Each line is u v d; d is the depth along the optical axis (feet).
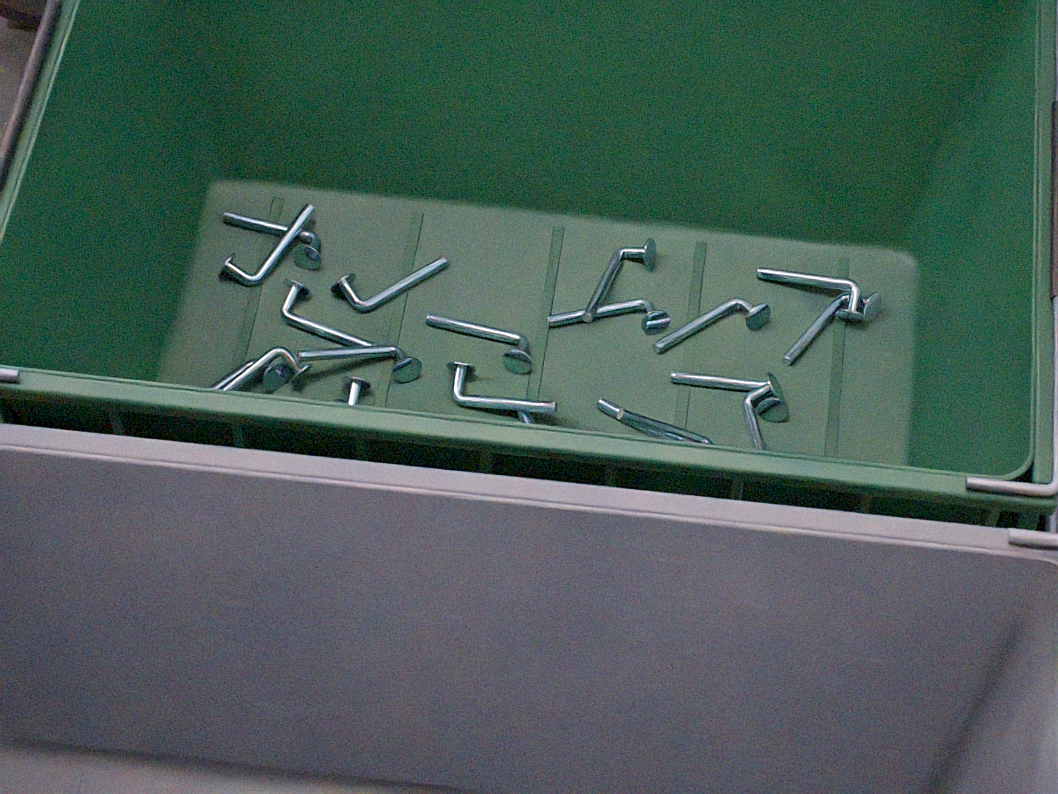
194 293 5.116
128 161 4.769
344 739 3.879
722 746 3.749
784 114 4.918
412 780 3.955
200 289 5.123
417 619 3.577
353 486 3.338
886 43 4.732
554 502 3.323
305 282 5.133
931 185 5.010
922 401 4.858
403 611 3.565
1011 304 4.219
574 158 5.100
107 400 3.962
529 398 4.955
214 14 4.917
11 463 3.395
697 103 4.927
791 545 3.314
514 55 4.893
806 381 4.983
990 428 4.208
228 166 5.264
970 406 4.402
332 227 5.219
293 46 4.957
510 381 4.984
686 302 5.101
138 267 4.853
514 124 5.046
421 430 3.921
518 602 3.508
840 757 3.731
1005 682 3.484
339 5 4.851
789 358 4.987
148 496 3.416
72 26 4.439
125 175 4.755
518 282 5.132
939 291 4.888
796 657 3.529
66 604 3.667
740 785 3.835
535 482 3.340
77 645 3.756
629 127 5.007
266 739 3.911
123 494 3.420
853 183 5.045
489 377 4.990
